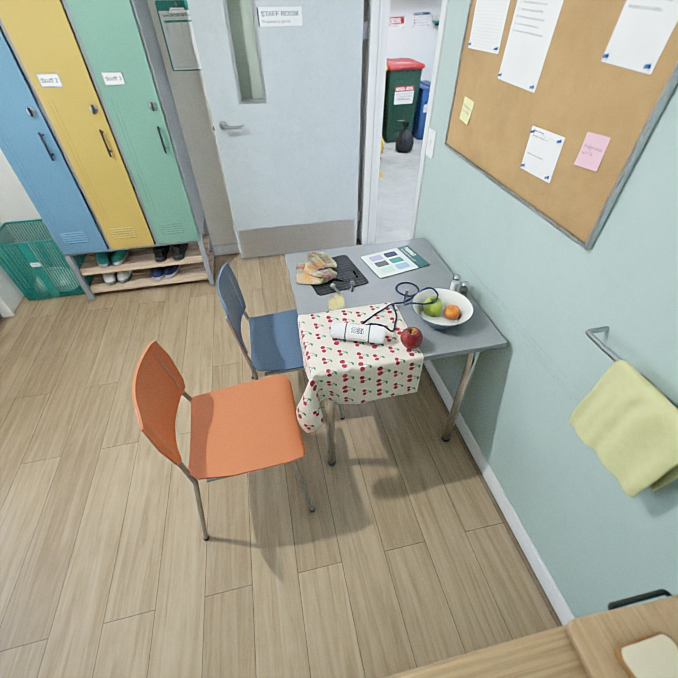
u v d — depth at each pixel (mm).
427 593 1474
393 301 1605
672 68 775
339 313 1549
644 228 886
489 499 1734
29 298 2863
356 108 2646
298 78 2465
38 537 1641
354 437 1972
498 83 1285
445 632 1388
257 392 1611
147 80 2041
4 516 1707
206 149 2746
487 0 1279
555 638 661
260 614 1431
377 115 2717
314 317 1533
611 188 938
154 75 2047
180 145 2467
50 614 1444
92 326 2631
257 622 1414
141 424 1092
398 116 5293
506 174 1311
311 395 1336
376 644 1365
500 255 1432
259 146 2685
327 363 1346
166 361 1412
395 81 4988
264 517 1684
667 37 776
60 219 2407
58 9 1807
